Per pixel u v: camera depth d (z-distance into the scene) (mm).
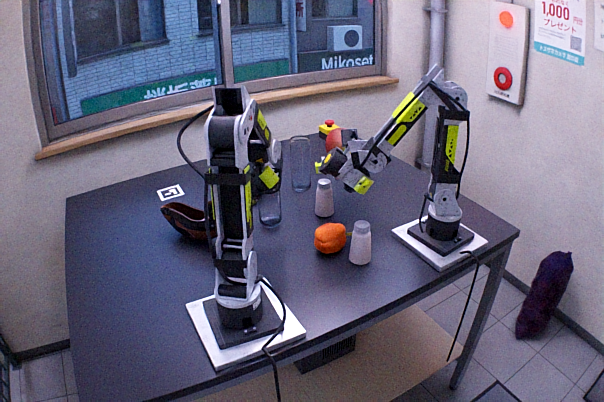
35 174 1345
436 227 1031
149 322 851
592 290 1555
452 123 894
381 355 1473
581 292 1625
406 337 1544
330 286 955
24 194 1347
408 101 904
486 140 2028
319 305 901
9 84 1137
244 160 714
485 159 2072
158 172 1537
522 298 1974
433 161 1003
